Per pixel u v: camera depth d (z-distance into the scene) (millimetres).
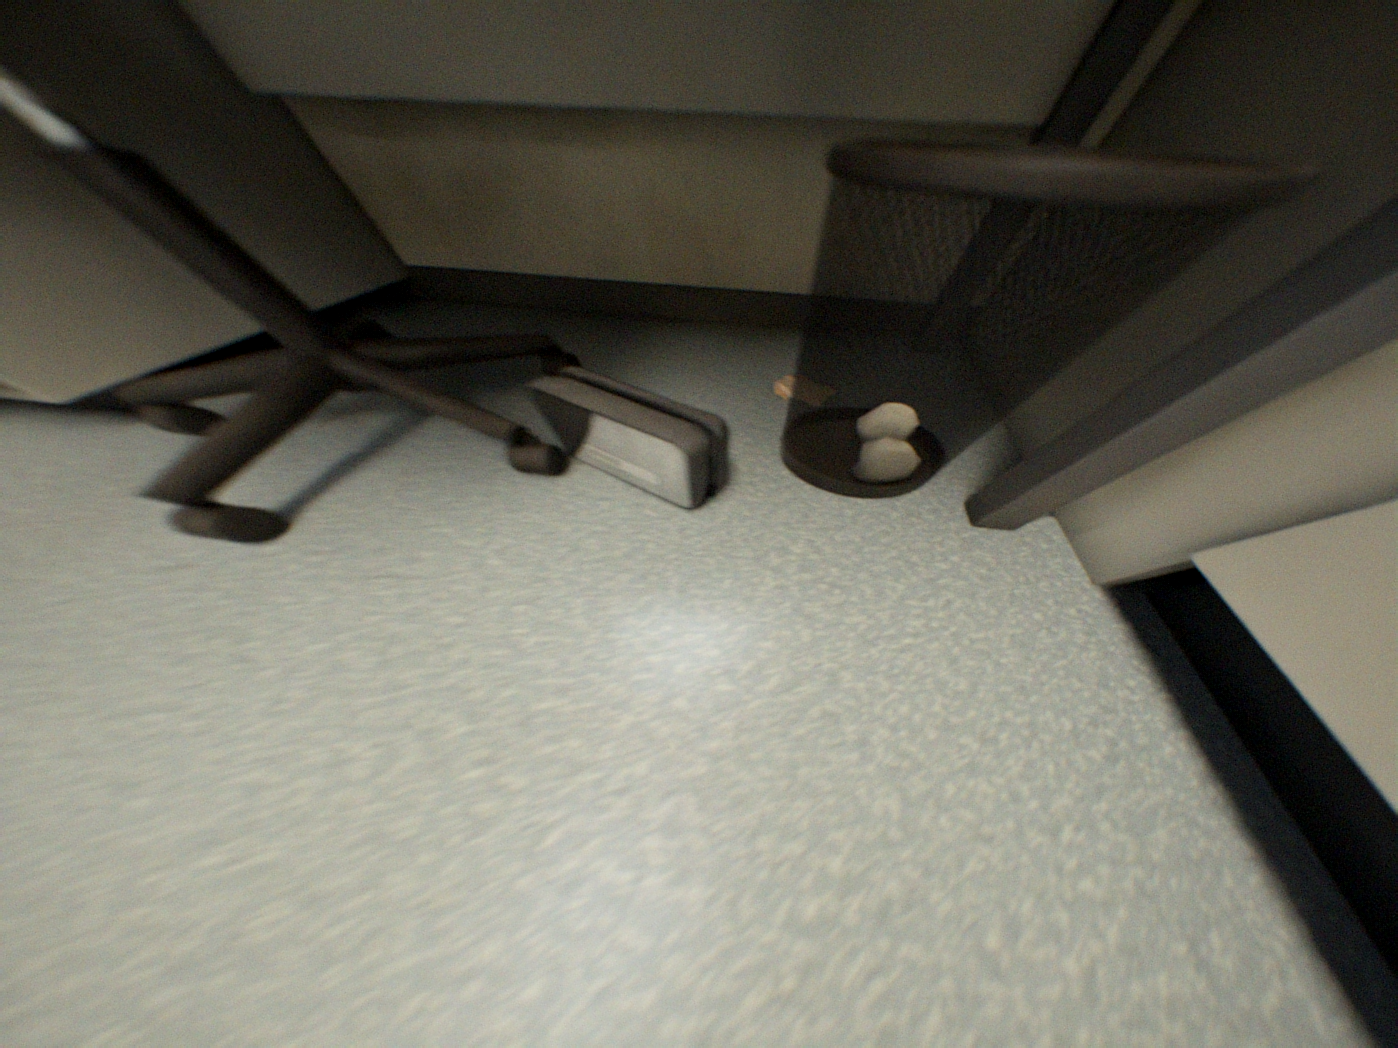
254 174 488
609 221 583
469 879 192
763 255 599
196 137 437
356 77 433
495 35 389
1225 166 195
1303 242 237
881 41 360
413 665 264
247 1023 160
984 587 323
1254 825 216
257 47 421
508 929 181
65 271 376
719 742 237
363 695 250
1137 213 143
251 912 182
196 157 440
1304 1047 164
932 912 189
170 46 408
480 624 286
